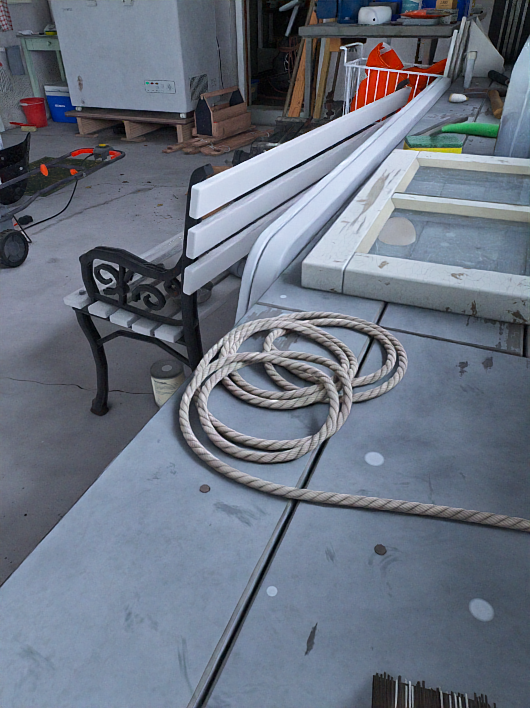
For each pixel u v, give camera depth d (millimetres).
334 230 601
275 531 302
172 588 273
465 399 394
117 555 290
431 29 2050
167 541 297
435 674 236
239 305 613
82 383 1672
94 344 1368
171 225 2815
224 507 316
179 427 375
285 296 535
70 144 4445
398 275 503
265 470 340
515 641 247
